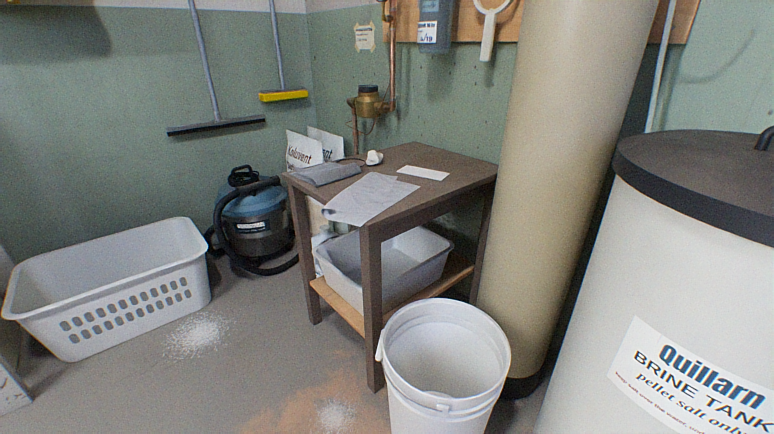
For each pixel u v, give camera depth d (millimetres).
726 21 611
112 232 1467
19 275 1127
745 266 348
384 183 927
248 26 1529
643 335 469
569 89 587
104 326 1128
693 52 662
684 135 548
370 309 862
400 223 826
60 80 1184
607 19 525
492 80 1026
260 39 1583
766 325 348
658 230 428
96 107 1280
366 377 1083
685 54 673
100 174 1365
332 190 891
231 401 1005
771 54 581
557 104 606
